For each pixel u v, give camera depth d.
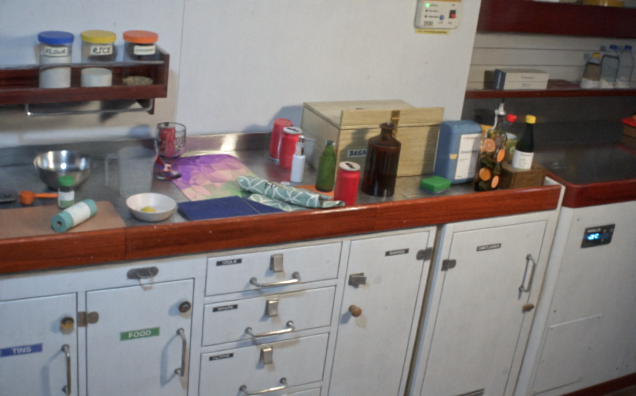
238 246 2.249
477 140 2.724
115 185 2.424
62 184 2.182
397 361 2.736
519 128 3.496
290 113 2.880
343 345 2.593
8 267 1.955
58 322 2.096
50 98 2.212
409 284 2.629
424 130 2.751
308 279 2.430
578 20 3.514
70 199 2.204
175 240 2.150
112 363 2.219
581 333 3.115
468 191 2.728
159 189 2.437
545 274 2.929
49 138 2.506
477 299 2.777
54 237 1.988
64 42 2.198
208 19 2.610
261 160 2.763
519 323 2.933
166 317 2.247
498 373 2.985
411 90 3.086
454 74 3.153
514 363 3.008
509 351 2.966
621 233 3.012
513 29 3.360
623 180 2.906
